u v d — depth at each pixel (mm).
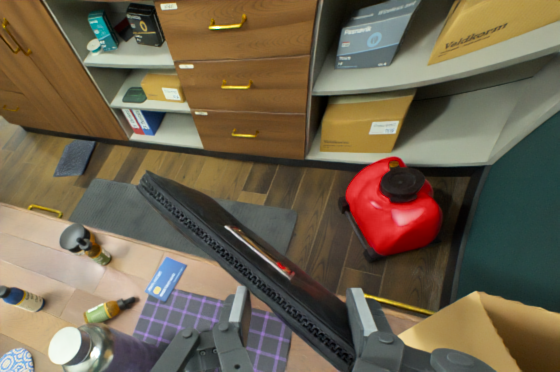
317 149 1659
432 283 1339
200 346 154
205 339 158
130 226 1949
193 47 1341
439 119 1534
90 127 2198
